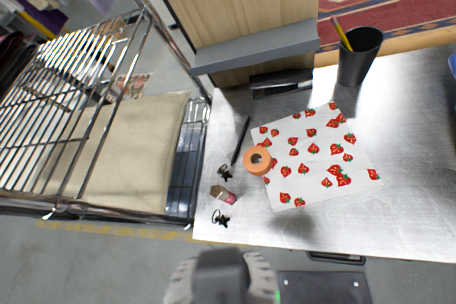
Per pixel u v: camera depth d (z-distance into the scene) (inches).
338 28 13.58
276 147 16.63
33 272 64.75
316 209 13.64
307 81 17.29
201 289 3.05
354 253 11.93
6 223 80.38
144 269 52.88
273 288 4.70
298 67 18.64
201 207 16.52
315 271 40.50
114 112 12.22
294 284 40.53
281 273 42.08
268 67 18.89
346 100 16.48
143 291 50.42
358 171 13.78
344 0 28.14
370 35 14.57
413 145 13.42
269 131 17.53
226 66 15.19
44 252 66.97
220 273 3.12
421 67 15.62
